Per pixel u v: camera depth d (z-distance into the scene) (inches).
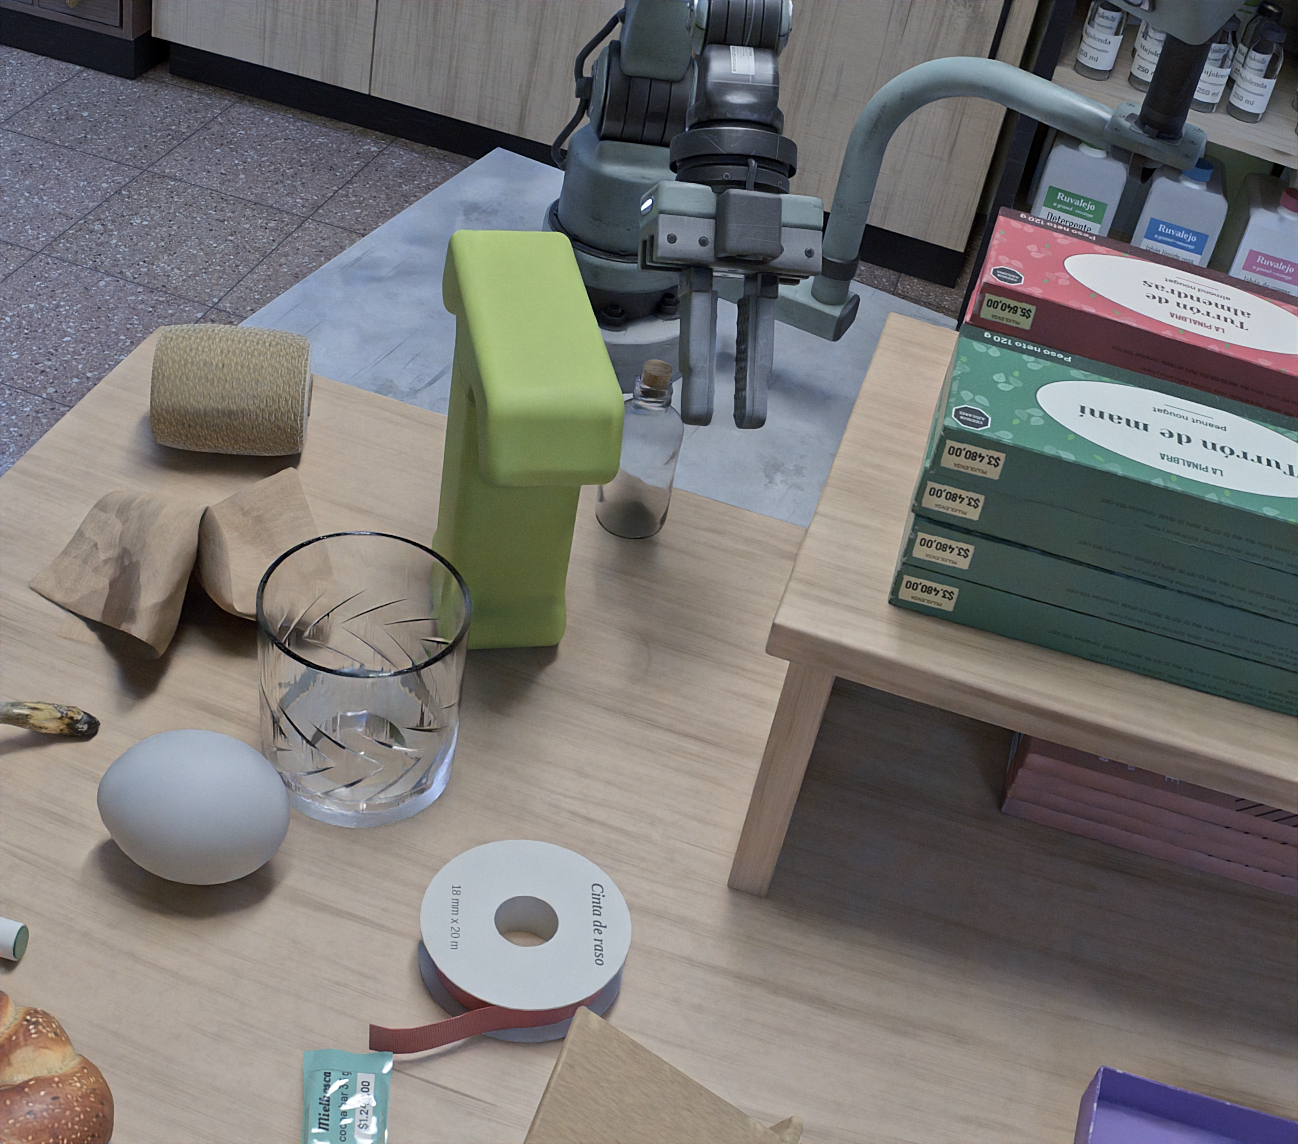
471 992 23.66
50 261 91.79
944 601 24.52
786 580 34.54
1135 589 23.78
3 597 28.83
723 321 50.66
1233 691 24.57
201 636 29.36
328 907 25.33
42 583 29.20
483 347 26.50
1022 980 27.33
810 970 26.58
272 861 25.76
